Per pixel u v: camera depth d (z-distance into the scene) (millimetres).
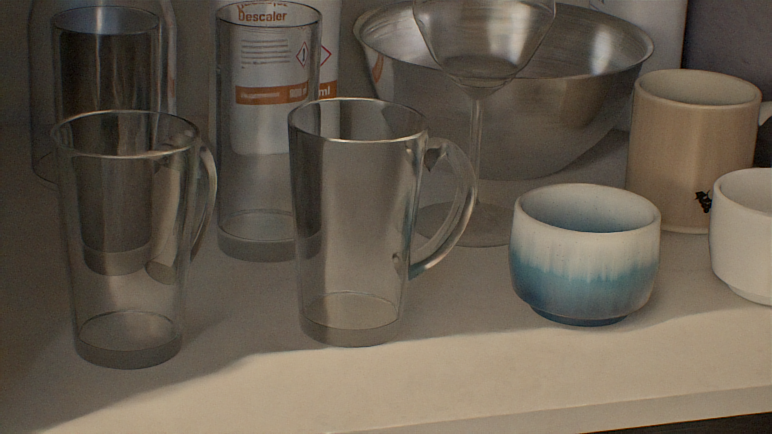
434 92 1199
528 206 1062
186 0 1339
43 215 1163
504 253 1136
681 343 1019
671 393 958
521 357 992
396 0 1391
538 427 938
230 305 1041
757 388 973
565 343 1012
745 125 1158
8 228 1139
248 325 1016
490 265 1116
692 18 1401
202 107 1375
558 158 1240
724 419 1038
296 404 927
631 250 1007
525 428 936
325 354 985
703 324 1045
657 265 1032
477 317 1041
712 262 1090
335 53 1286
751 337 1031
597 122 1226
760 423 1047
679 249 1155
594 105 1211
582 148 1245
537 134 1206
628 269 1010
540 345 1008
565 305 1017
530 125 1200
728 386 969
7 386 932
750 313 1063
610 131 1381
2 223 1146
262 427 902
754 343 1023
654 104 1158
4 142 1295
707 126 1147
